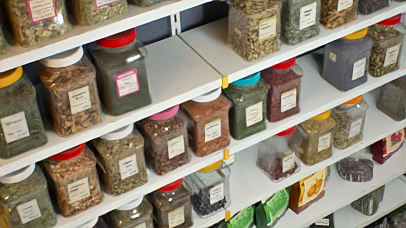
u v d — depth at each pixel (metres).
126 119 1.678
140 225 1.963
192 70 1.823
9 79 1.444
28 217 1.687
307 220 2.503
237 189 2.238
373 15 2.022
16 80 1.461
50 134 1.626
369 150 2.798
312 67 2.301
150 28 1.939
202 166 1.957
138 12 1.525
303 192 2.463
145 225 1.977
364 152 2.790
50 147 1.591
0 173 1.550
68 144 1.616
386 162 2.738
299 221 2.500
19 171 1.612
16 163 1.560
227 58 1.864
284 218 2.514
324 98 2.162
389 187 2.931
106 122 1.656
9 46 1.426
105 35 1.496
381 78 2.238
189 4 1.583
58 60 1.486
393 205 2.847
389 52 2.183
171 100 1.730
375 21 2.034
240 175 2.291
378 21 2.043
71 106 1.563
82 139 1.633
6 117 1.484
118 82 1.605
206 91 1.786
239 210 2.197
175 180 1.968
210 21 2.057
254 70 1.847
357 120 2.315
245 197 2.208
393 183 2.950
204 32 1.976
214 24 2.010
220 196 2.111
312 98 2.164
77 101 1.564
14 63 1.406
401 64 2.299
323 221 2.749
